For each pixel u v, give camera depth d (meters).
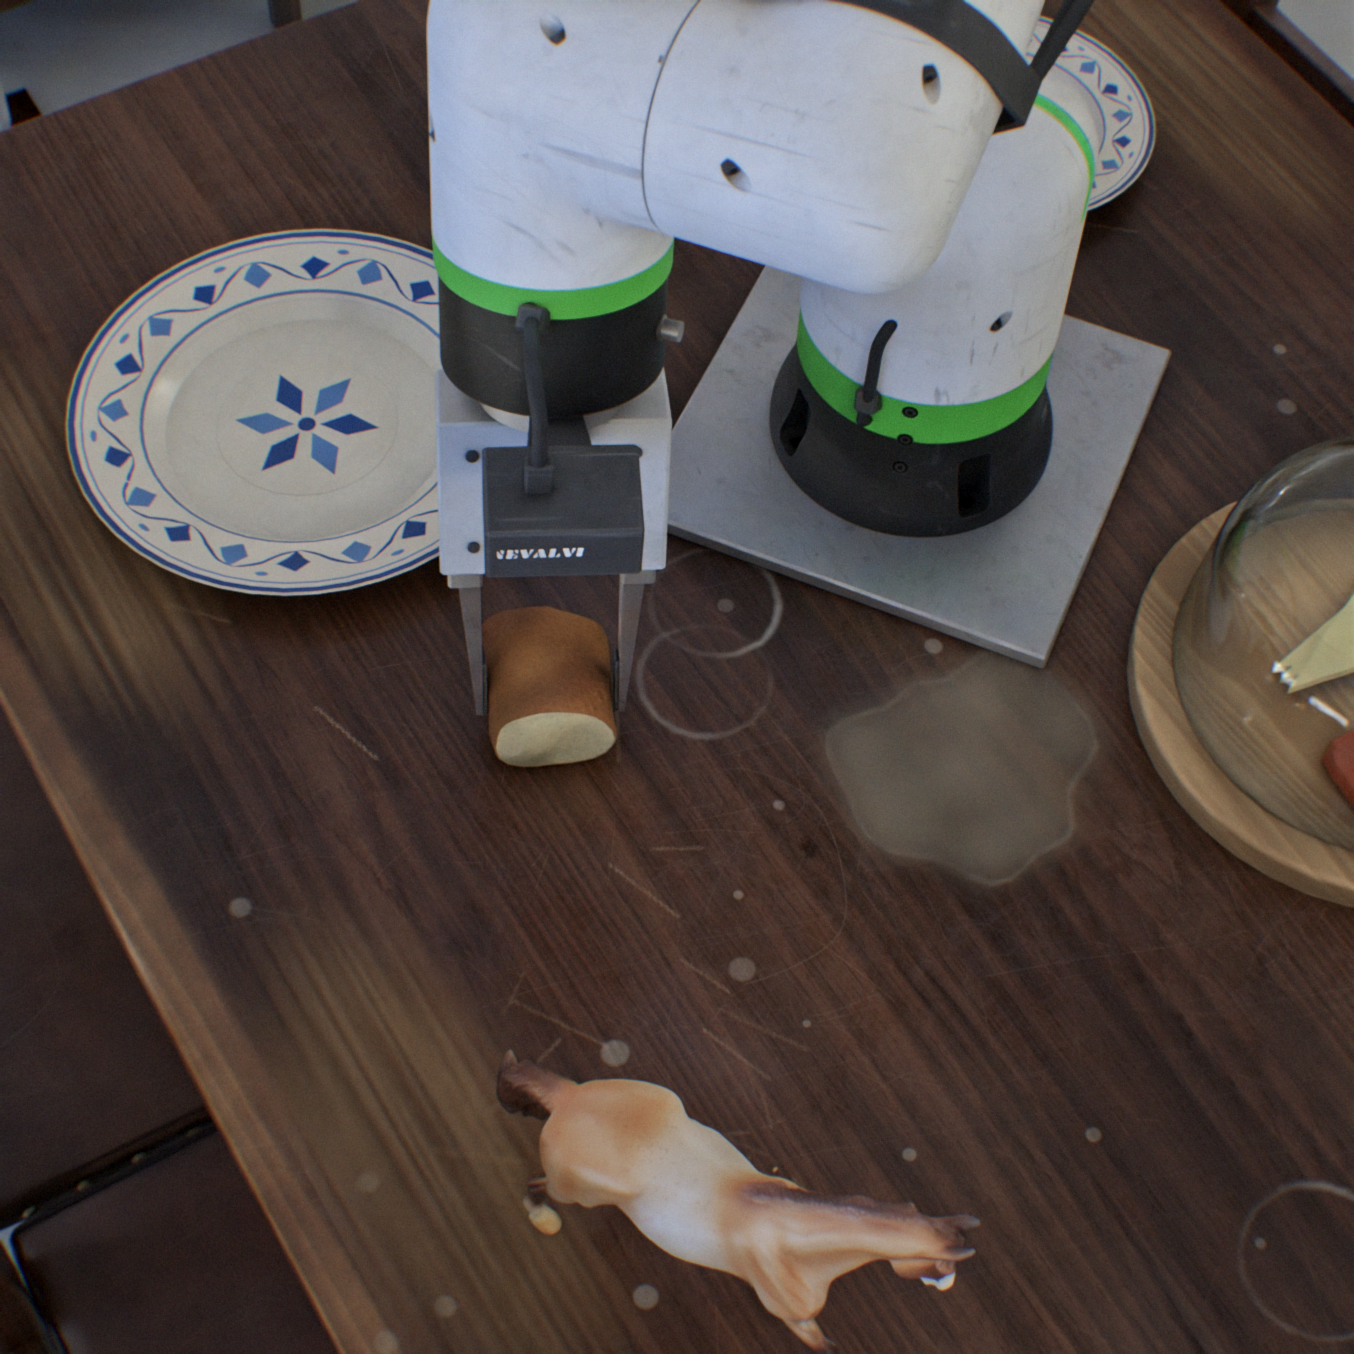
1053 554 1.274
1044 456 1.293
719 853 1.177
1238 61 1.522
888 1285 1.055
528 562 0.999
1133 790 1.206
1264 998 1.143
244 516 1.276
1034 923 1.161
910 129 0.884
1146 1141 1.099
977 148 0.915
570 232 0.967
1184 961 1.153
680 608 1.259
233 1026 1.114
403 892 1.158
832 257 0.903
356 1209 1.066
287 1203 1.066
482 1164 1.080
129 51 2.597
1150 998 1.141
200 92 1.468
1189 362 1.371
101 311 1.362
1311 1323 1.051
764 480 1.295
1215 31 1.538
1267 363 1.374
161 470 1.283
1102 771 1.212
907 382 1.193
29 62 2.583
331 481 1.291
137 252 1.389
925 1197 1.080
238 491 1.285
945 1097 1.108
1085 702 1.235
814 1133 1.095
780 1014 1.129
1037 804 1.200
